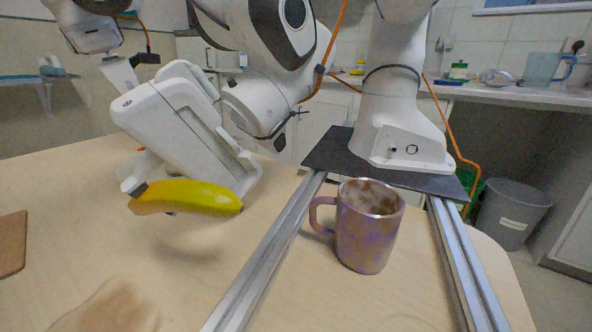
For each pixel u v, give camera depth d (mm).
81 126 1689
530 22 1215
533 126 1313
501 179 1261
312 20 247
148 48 507
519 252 1167
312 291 240
